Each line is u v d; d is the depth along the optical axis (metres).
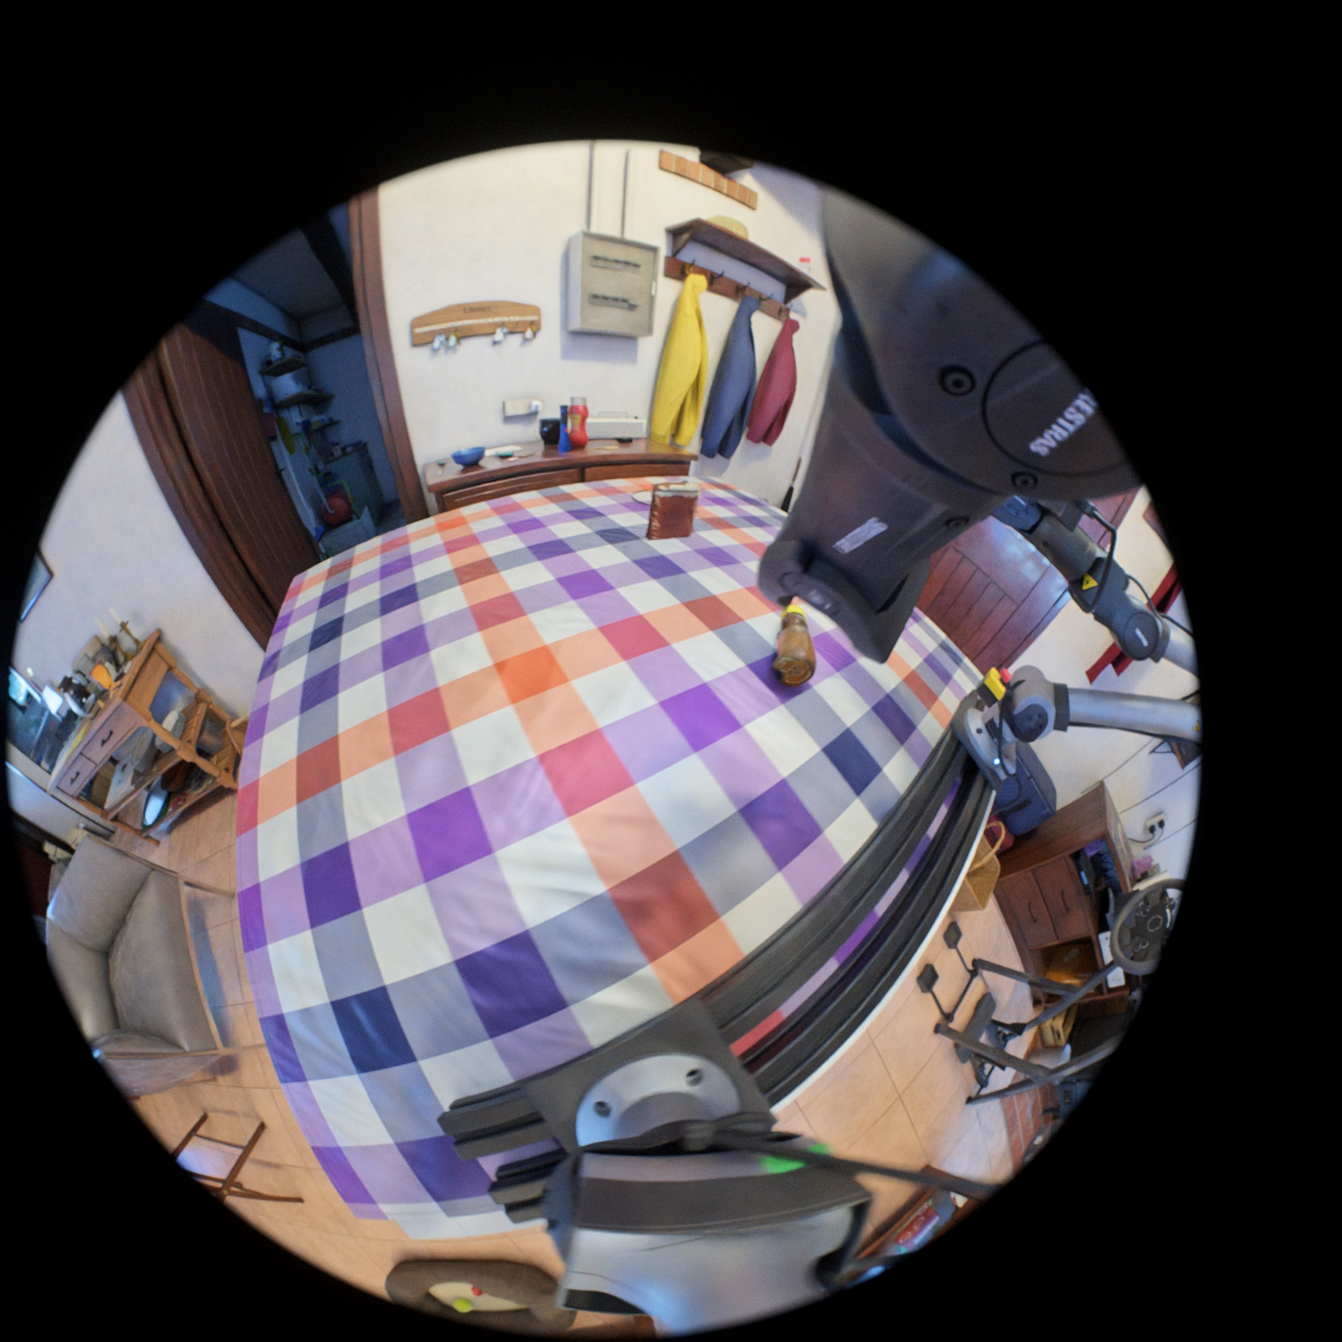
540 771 0.313
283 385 0.752
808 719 0.359
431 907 0.240
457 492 0.721
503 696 0.359
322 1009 0.173
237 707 1.055
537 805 0.295
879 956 0.183
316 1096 0.120
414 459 0.810
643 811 0.295
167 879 0.459
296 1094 0.114
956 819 0.252
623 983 0.217
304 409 1.327
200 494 0.415
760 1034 0.189
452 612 0.442
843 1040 0.150
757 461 1.385
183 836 0.839
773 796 0.306
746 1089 0.136
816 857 0.272
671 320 0.644
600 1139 0.110
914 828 0.244
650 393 0.930
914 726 0.365
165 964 0.288
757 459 1.373
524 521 0.623
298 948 0.198
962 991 0.643
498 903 0.247
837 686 0.393
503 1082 0.167
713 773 0.318
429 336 0.467
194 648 0.726
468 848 0.270
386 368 0.494
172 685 0.719
